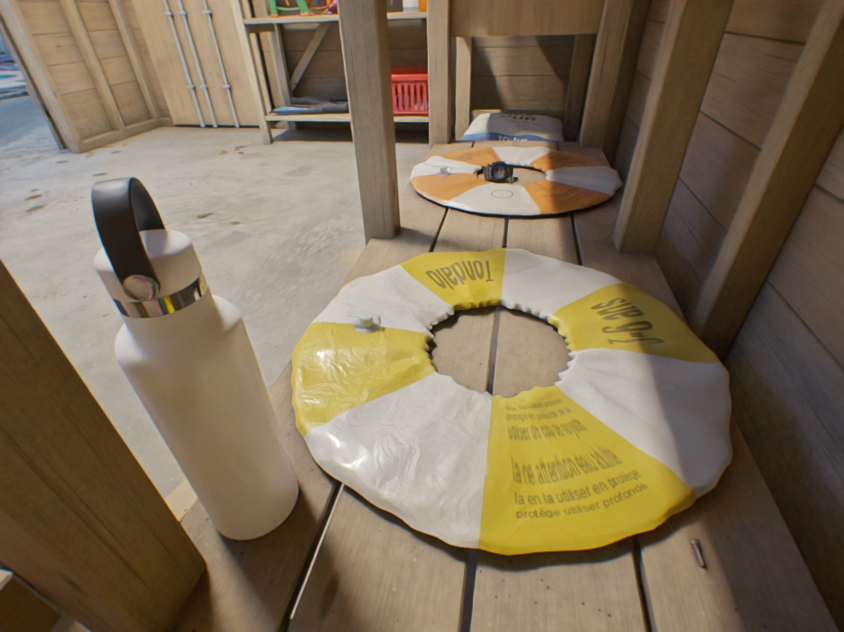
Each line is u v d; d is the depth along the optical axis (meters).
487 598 0.311
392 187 0.759
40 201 1.582
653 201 0.671
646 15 1.183
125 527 0.256
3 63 6.951
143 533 0.270
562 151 1.158
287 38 2.210
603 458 0.385
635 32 1.209
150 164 1.933
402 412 0.437
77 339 0.893
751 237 0.511
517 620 0.300
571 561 0.330
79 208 1.511
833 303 0.424
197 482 0.305
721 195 0.671
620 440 0.401
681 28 0.544
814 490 0.426
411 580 0.323
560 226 0.822
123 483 0.252
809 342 0.452
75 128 2.083
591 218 0.847
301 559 0.338
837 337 0.415
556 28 1.142
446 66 1.209
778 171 0.466
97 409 0.231
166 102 2.535
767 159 0.476
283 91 2.282
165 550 0.290
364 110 0.678
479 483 0.363
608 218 0.845
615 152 1.396
